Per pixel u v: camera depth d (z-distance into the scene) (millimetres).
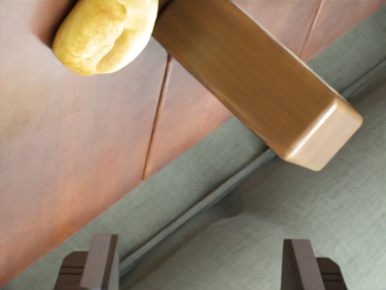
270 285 667
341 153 749
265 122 431
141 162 575
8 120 421
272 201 726
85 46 391
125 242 742
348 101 843
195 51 445
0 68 387
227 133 812
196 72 444
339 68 870
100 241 256
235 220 717
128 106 505
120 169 558
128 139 536
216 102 598
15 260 538
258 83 434
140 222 751
